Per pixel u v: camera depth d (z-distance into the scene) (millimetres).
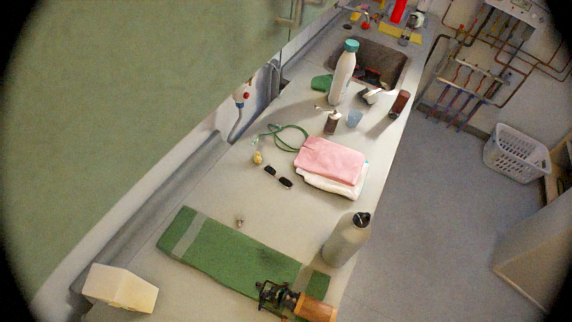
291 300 635
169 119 237
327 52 1428
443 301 1549
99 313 609
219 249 741
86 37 137
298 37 1243
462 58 2093
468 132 2517
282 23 329
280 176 918
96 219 204
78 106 152
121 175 212
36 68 118
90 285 471
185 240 745
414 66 1441
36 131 132
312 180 891
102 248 667
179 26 198
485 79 2106
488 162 2239
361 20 1723
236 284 688
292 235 796
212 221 789
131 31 163
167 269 700
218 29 242
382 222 1847
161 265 705
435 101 2442
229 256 732
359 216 552
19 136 123
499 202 2043
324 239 798
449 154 2307
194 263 708
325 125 1051
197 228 770
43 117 133
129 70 176
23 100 118
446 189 2072
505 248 1663
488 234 1857
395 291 1571
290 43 1191
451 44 1947
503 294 1589
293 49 1255
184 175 862
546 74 1797
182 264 713
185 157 857
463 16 1872
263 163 944
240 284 689
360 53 1642
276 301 651
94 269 490
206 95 272
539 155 2183
